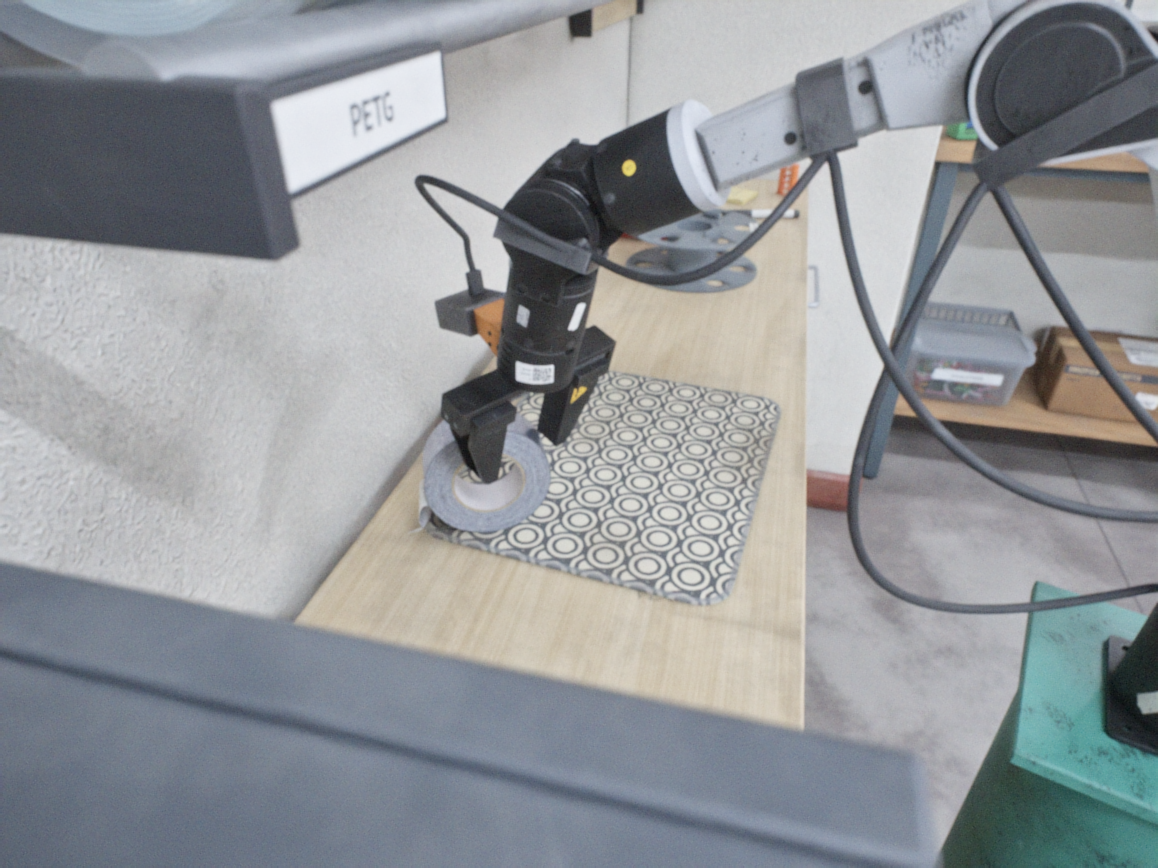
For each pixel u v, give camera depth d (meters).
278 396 0.556
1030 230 2.259
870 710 1.490
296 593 0.616
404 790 0.111
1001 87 0.309
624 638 0.551
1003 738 0.529
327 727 0.122
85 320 0.388
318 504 0.630
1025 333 2.420
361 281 0.649
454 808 0.109
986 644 1.628
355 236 0.629
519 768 0.115
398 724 0.121
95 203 0.183
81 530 0.403
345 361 0.641
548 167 0.431
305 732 0.120
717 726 0.120
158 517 0.456
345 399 0.650
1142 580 1.790
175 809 0.109
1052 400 2.028
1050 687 0.483
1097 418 2.019
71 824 0.107
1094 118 0.300
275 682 0.128
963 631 1.659
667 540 0.636
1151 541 1.906
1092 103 0.298
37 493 0.374
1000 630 1.661
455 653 0.540
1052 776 0.440
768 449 0.749
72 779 0.113
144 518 0.445
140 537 0.444
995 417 2.023
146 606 0.142
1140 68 0.290
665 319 1.013
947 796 1.340
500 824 0.107
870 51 0.353
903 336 0.343
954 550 1.878
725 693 0.511
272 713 0.124
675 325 0.997
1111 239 2.218
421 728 0.120
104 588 0.146
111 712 0.123
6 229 0.194
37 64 0.263
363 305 0.657
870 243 1.643
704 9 1.489
